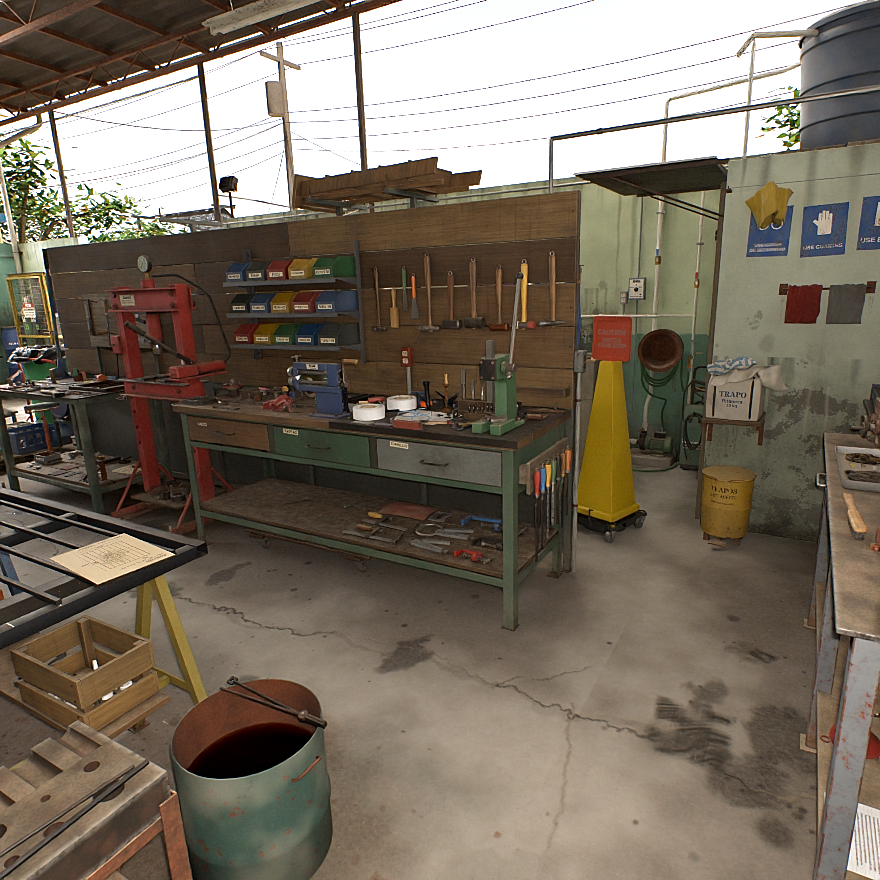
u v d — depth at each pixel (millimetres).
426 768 1966
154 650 2668
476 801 1834
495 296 3087
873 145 2975
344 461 2998
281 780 1480
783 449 3485
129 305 3979
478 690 2335
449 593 3076
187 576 3356
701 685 2321
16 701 1879
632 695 2278
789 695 2250
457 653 2573
